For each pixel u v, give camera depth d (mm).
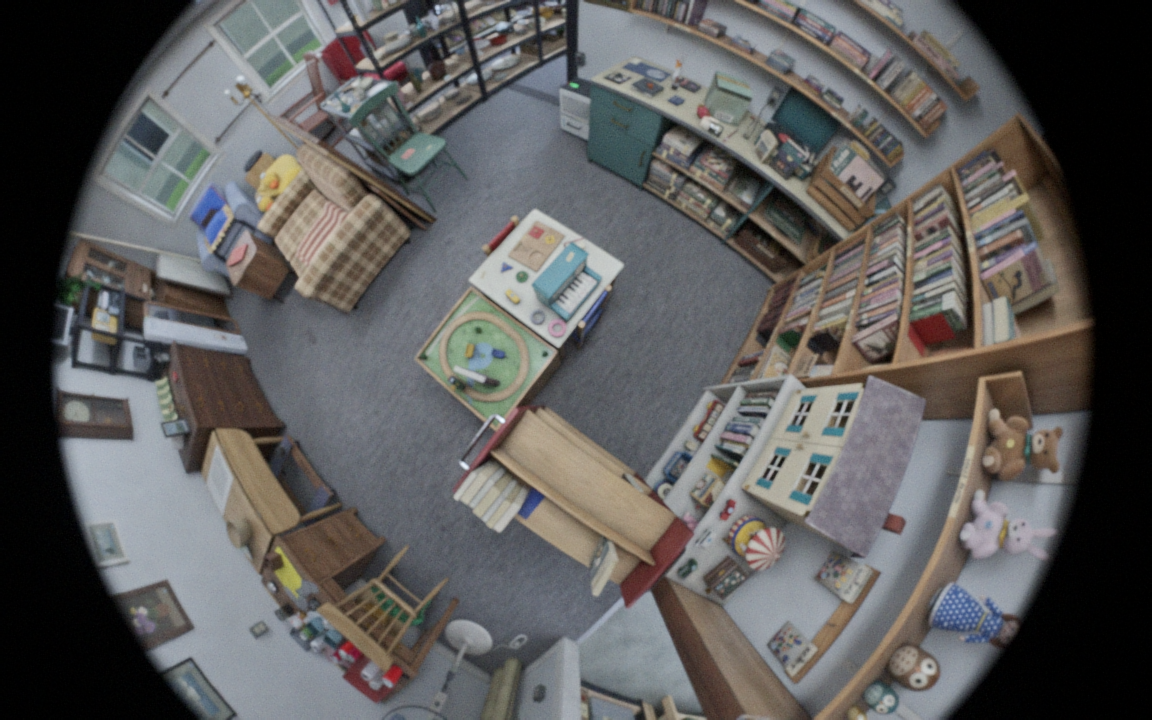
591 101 1492
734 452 1113
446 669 1269
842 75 709
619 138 1670
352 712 570
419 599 1539
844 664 286
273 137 1730
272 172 1454
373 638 858
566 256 1203
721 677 362
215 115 939
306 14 959
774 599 660
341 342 1856
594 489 917
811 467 712
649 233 1993
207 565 602
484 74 2250
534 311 1341
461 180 2086
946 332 445
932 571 196
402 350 1846
